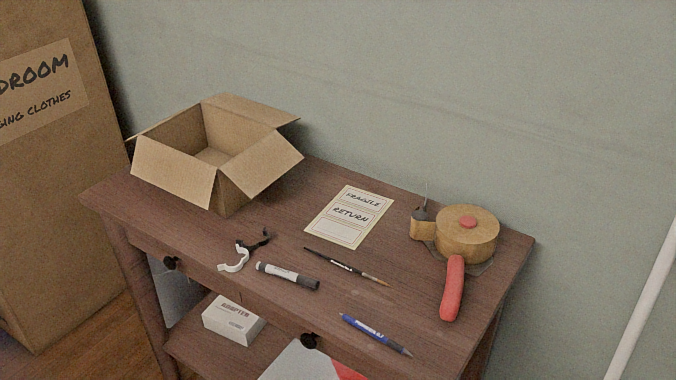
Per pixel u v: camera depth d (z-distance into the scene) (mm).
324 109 1244
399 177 1219
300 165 1264
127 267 1300
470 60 976
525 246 1033
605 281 1052
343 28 1098
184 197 1081
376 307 919
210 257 1024
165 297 1692
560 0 839
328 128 1268
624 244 989
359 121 1202
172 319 1766
